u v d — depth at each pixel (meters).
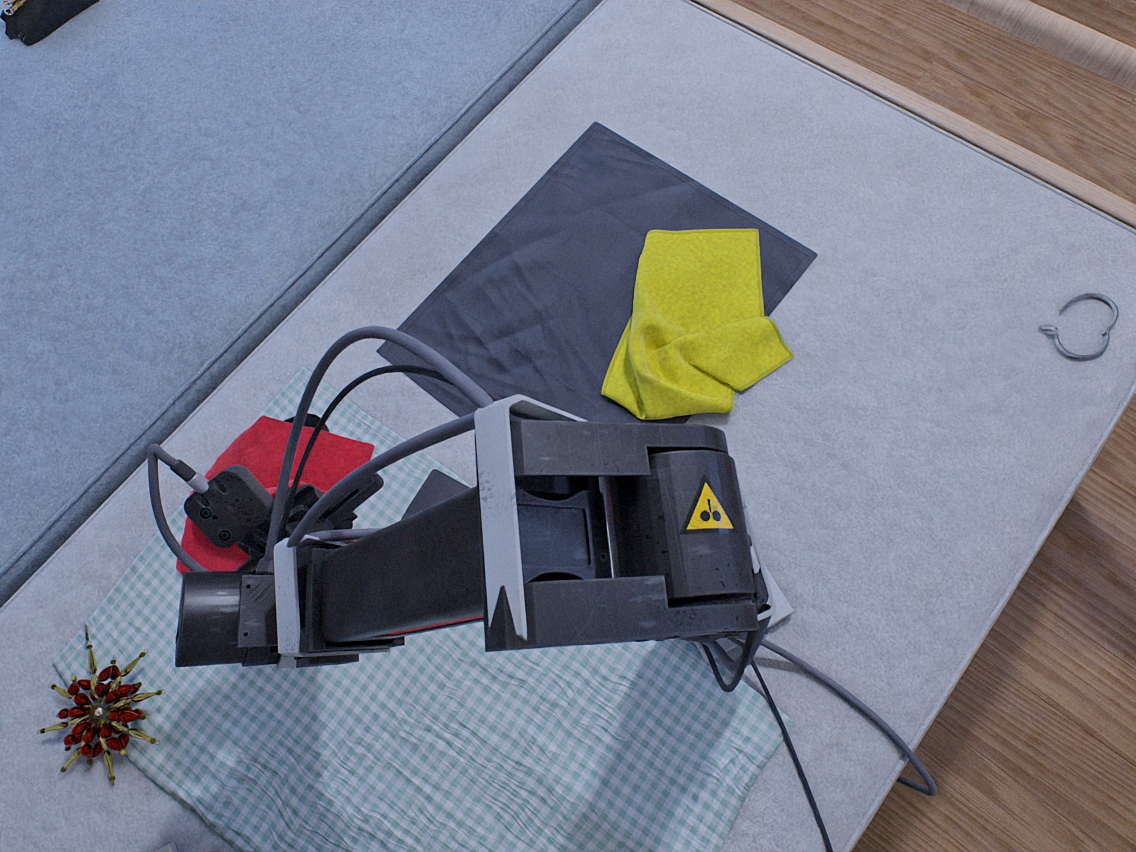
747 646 0.355
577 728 0.627
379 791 0.623
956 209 0.773
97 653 0.685
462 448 0.727
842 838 0.591
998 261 0.748
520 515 0.276
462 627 0.665
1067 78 1.487
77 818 0.639
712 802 0.599
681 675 0.635
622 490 0.298
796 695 0.623
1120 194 1.385
